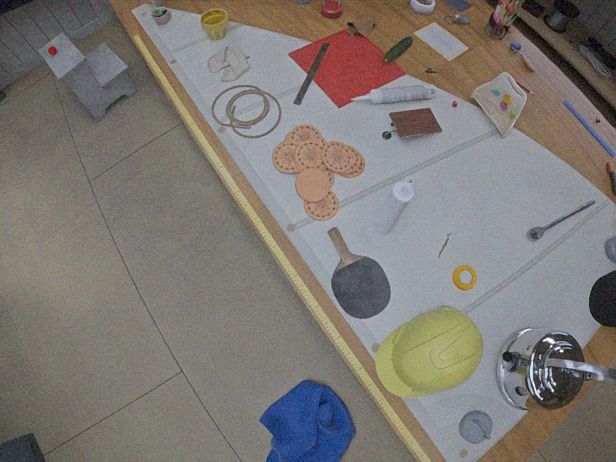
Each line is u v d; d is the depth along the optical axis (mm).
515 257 970
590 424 1502
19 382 1553
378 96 1080
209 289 1738
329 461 1412
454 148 1077
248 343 1662
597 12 2126
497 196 1029
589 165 1079
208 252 1795
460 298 934
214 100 1113
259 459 1494
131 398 1564
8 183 1922
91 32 2332
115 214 1855
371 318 918
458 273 940
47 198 1886
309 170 1001
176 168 1939
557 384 678
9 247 1788
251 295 1732
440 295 937
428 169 1052
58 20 2072
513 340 852
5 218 1846
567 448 1468
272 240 980
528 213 1013
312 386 1540
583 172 1068
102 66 1887
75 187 1906
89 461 1449
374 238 984
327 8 1221
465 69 1189
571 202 1029
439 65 1191
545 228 980
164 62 1184
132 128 2026
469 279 950
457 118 1114
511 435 813
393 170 1048
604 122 1148
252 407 1571
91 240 1807
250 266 1775
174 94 1134
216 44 1207
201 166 1943
